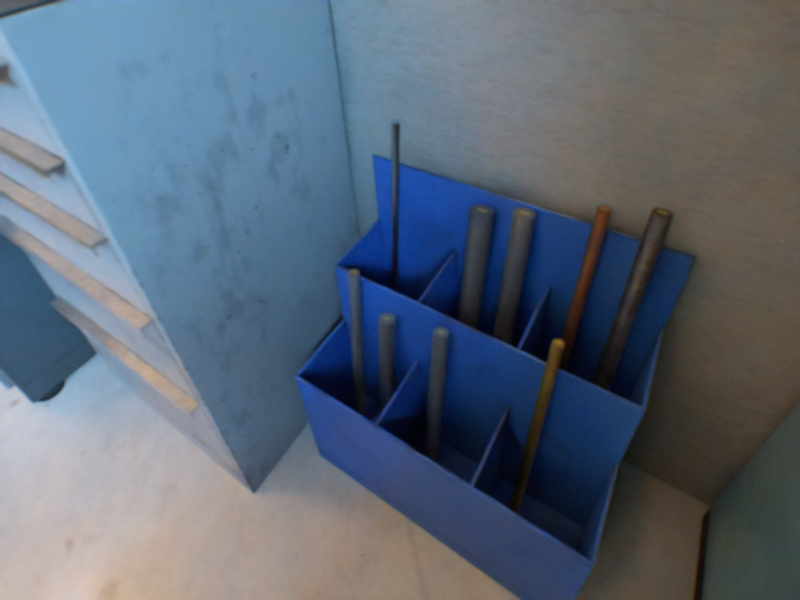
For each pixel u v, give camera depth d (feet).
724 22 1.752
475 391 2.874
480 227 2.645
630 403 2.202
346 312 3.247
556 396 2.467
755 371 2.455
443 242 3.092
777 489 2.118
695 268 2.334
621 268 2.440
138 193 1.982
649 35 1.909
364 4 2.583
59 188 1.999
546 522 3.060
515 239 2.553
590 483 2.718
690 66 1.887
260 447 3.322
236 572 3.067
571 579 2.340
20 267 3.566
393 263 3.292
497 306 3.134
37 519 3.376
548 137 2.397
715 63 1.836
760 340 2.347
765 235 2.071
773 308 2.225
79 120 1.705
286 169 2.726
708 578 2.566
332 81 2.853
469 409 3.027
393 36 2.589
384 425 2.821
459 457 3.403
